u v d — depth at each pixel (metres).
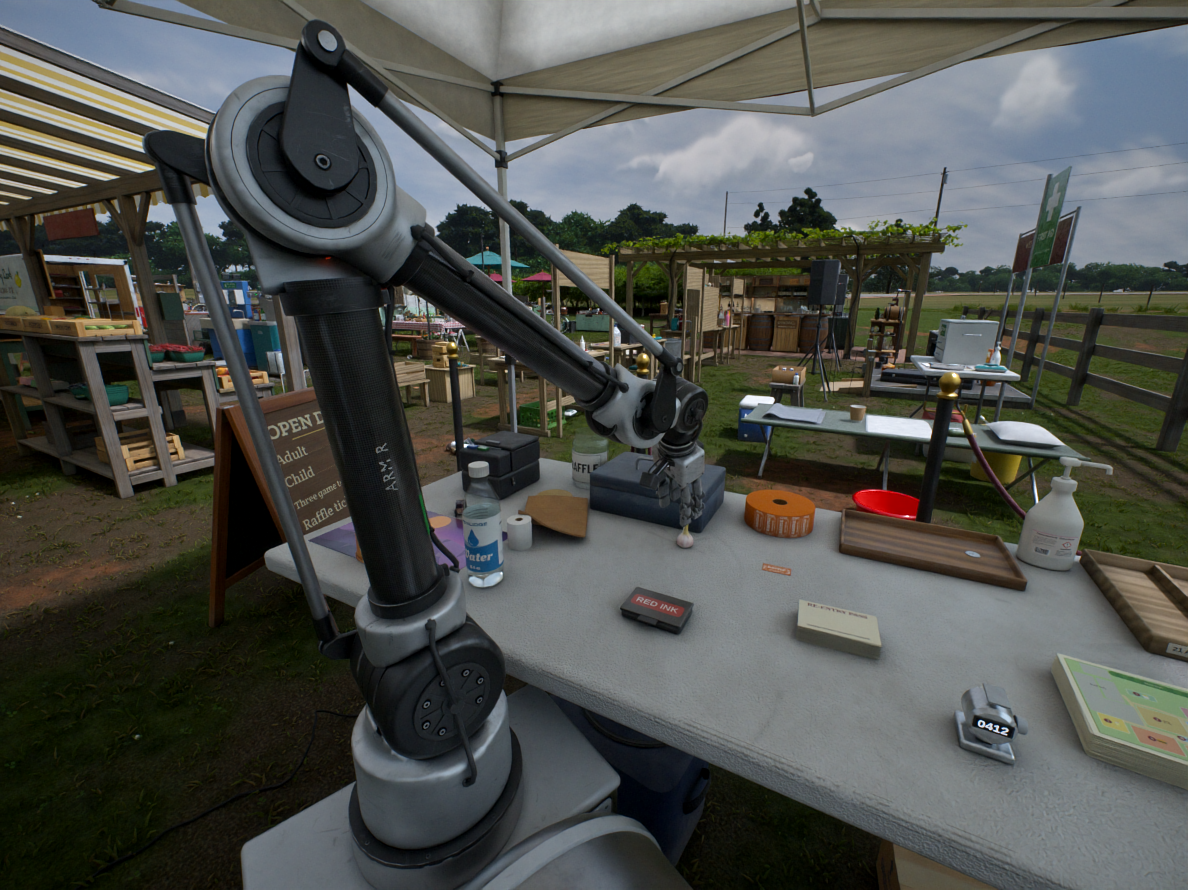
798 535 1.023
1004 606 0.797
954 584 0.859
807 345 12.233
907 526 1.064
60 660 1.667
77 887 1.021
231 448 1.679
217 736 1.383
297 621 1.881
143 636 1.789
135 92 2.634
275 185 0.334
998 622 0.757
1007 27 1.366
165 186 0.386
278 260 0.391
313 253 0.381
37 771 1.277
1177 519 2.871
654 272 22.428
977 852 0.444
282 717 1.449
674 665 0.660
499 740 0.547
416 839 0.500
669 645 0.698
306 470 1.840
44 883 1.033
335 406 0.411
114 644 1.736
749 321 13.223
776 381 4.877
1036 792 0.492
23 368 8.374
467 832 0.525
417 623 0.471
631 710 0.598
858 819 0.490
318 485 1.881
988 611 0.784
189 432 4.513
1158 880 0.418
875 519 1.090
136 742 1.363
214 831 1.137
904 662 0.670
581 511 1.124
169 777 1.264
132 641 1.763
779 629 0.735
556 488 1.282
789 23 1.594
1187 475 3.629
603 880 0.469
